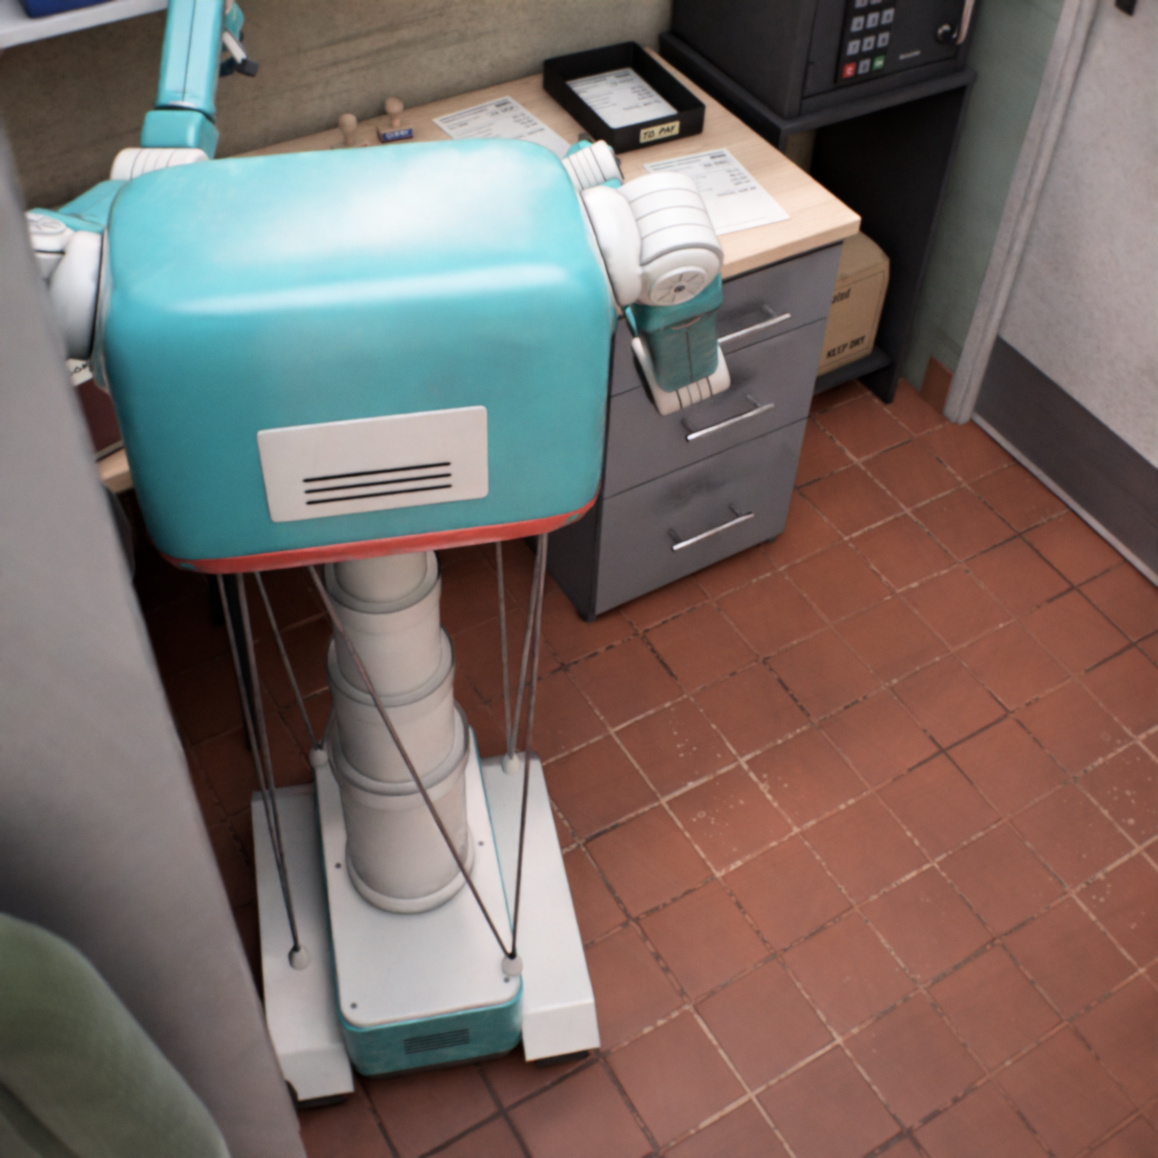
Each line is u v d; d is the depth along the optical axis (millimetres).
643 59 2315
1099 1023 2021
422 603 1436
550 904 1973
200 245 1098
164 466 1141
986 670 2463
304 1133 1868
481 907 1681
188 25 1459
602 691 2398
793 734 2356
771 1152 1879
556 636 2476
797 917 2123
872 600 2563
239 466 1152
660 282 1229
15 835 532
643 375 1542
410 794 1637
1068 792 2296
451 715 1626
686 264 1223
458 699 2373
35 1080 494
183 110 1451
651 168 2148
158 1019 680
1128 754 2351
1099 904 2156
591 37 2348
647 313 1300
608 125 2137
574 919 1958
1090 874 2191
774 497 2512
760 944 2090
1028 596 2586
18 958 473
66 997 487
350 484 1189
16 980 468
